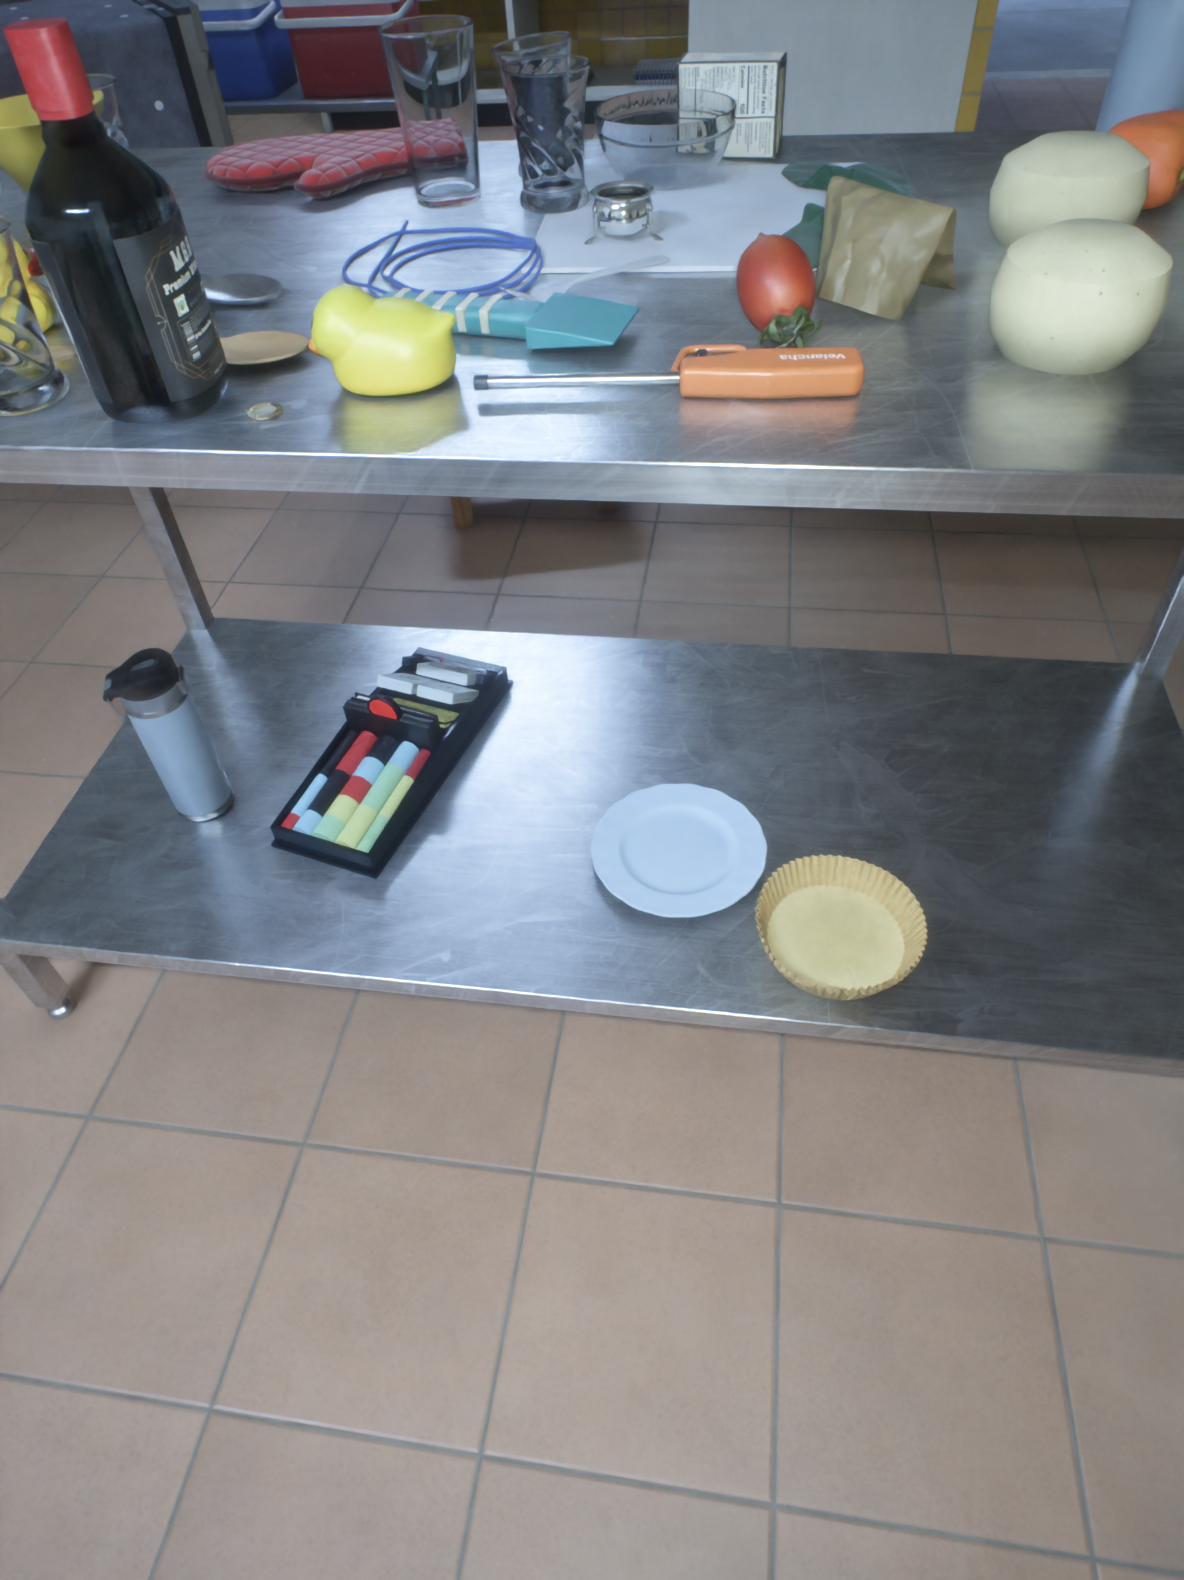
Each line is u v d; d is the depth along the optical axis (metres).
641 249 0.900
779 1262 1.159
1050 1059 1.127
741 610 2.020
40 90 0.594
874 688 1.536
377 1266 1.180
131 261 0.639
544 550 2.208
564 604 2.066
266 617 2.090
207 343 0.709
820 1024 1.146
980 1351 1.086
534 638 1.666
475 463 0.667
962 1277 1.138
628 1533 0.992
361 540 2.276
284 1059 1.375
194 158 1.208
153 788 1.468
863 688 1.537
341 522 2.334
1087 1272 1.135
